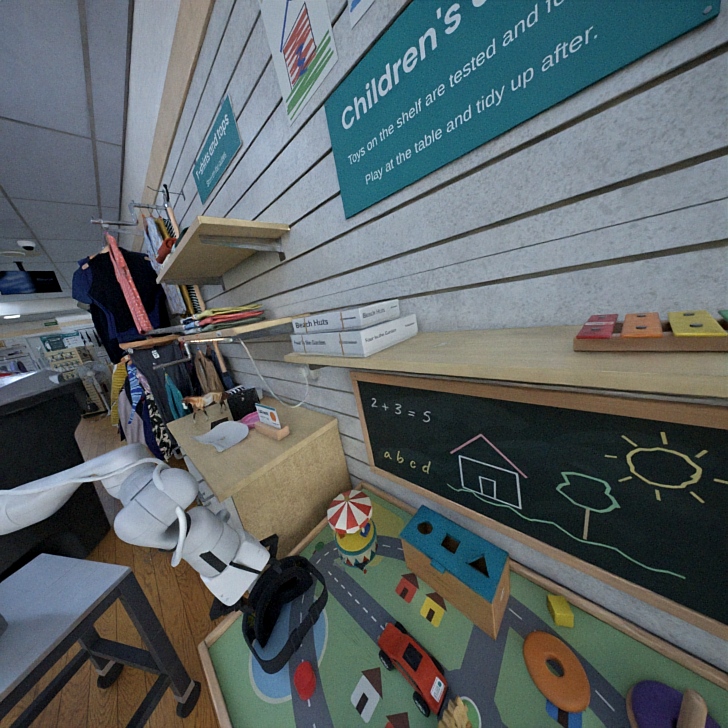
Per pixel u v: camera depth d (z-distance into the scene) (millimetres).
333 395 923
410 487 759
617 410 376
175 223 1297
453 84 398
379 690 445
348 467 1008
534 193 377
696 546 365
